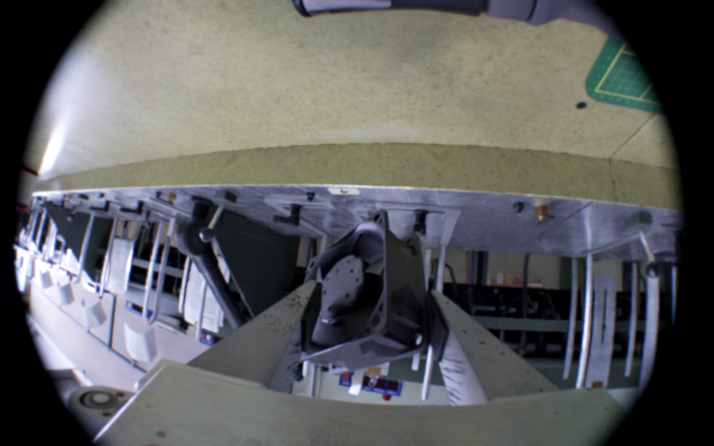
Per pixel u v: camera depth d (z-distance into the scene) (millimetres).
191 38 192
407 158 339
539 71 182
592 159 273
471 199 335
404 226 522
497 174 304
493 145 310
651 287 397
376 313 92
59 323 2912
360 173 351
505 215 373
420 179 328
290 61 224
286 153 390
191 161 446
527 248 566
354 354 103
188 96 280
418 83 233
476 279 1029
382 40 190
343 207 452
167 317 933
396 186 334
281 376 65
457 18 157
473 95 233
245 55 217
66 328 2816
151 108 304
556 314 727
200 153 443
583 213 307
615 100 175
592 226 349
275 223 660
